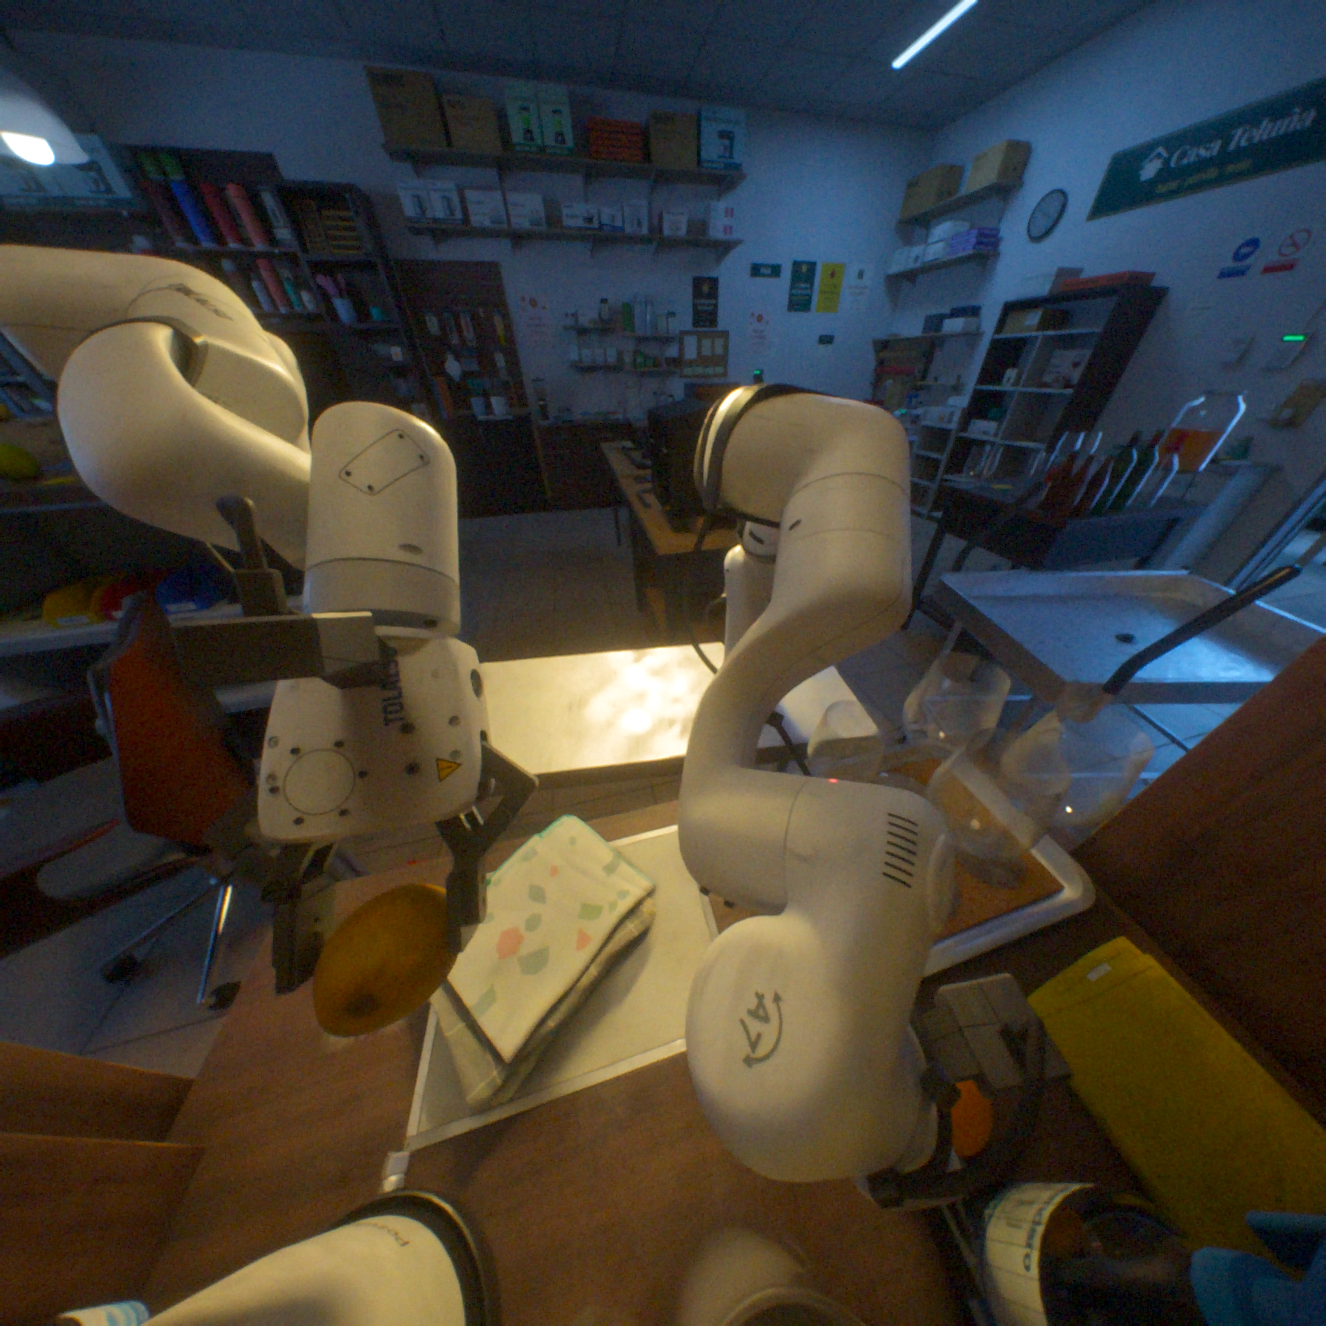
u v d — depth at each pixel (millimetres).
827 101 3359
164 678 832
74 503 1039
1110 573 1374
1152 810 390
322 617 143
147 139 2778
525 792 227
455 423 3913
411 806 200
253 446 213
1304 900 306
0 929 717
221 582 1344
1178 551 2497
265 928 1214
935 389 4316
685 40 2706
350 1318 174
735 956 163
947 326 3847
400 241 3373
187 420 191
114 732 738
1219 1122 301
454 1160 299
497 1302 245
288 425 323
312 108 2881
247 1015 368
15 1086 244
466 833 210
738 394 261
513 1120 315
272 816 187
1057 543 1621
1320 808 292
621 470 2355
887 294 4521
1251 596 737
